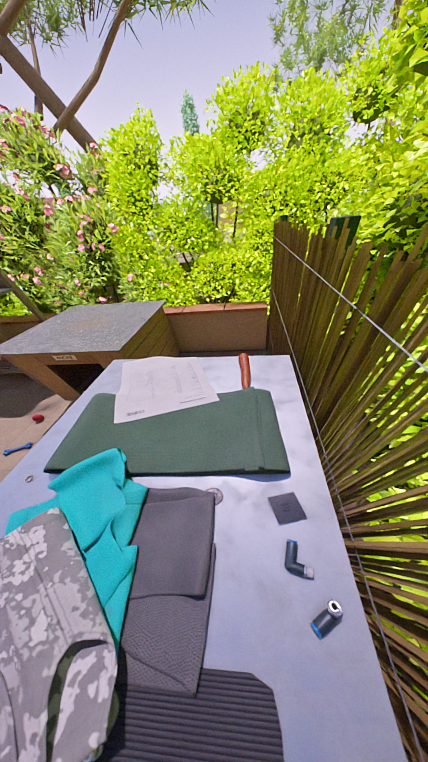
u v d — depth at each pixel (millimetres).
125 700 177
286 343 972
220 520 278
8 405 1635
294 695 173
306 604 212
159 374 562
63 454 345
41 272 1990
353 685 174
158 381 537
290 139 1372
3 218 1653
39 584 211
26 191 1700
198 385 508
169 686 179
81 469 324
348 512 368
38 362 1210
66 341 1142
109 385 544
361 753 153
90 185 1695
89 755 151
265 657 189
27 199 1600
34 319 1879
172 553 249
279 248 1165
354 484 348
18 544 238
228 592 224
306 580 226
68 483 319
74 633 186
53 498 320
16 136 1394
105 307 1581
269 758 153
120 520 271
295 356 788
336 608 205
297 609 210
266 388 478
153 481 329
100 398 449
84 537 260
